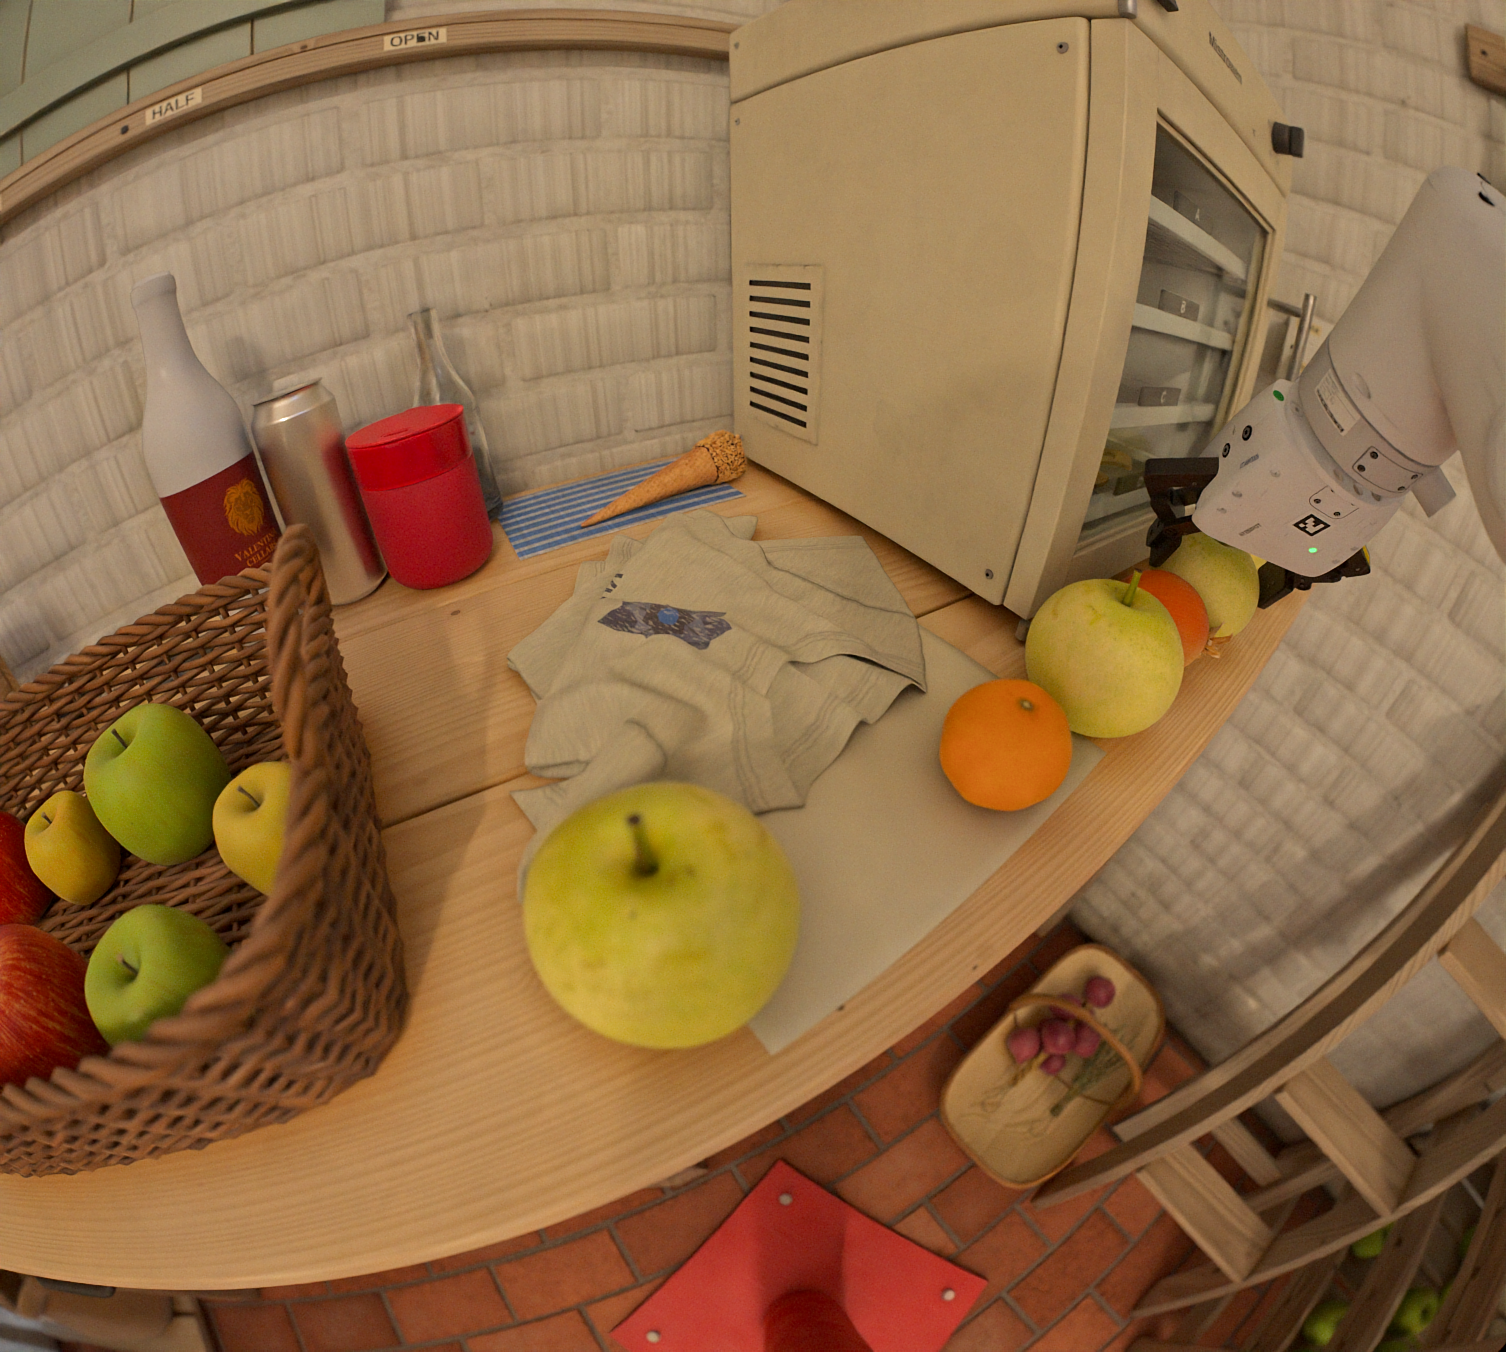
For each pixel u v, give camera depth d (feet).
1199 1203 1.308
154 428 0.723
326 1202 0.331
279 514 1.333
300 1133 0.385
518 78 0.971
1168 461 0.821
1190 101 0.477
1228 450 0.701
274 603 0.413
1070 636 0.768
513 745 0.880
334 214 0.964
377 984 0.479
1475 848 0.823
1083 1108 2.237
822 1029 0.547
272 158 0.764
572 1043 0.529
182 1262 0.190
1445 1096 0.693
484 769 0.839
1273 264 0.898
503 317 1.406
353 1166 0.374
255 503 0.988
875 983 0.587
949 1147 2.318
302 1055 0.352
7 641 0.838
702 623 1.002
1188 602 0.855
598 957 0.402
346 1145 0.391
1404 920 1.117
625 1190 0.433
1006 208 0.708
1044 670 0.815
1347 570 0.722
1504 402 0.169
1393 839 1.337
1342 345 0.400
